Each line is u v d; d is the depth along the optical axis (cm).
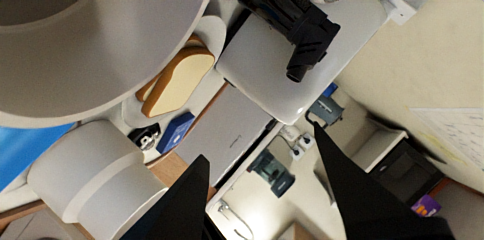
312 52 35.1
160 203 15.1
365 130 193.5
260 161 176.9
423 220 8.2
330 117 172.1
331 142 13.3
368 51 95.1
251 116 146.7
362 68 117.2
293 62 35.4
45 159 31.5
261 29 47.0
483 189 140.1
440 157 150.4
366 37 44.5
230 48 48.7
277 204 207.9
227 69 50.2
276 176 181.1
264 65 47.7
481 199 151.0
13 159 26.9
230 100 148.3
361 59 108.0
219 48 46.5
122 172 33.7
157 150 62.9
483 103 67.5
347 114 195.1
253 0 36.1
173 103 43.4
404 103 115.3
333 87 148.5
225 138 150.0
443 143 123.0
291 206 206.1
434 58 66.6
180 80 39.4
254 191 210.6
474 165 116.6
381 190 9.6
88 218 32.1
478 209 147.7
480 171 117.5
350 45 44.7
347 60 45.3
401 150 151.4
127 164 34.6
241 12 48.1
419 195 151.0
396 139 151.0
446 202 172.6
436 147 138.3
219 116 150.0
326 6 44.6
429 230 8.0
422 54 69.2
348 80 156.8
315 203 202.7
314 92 46.8
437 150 142.0
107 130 35.6
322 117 175.0
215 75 60.5
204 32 40.3
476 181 136.9
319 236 203.6
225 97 148.7
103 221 31.7
